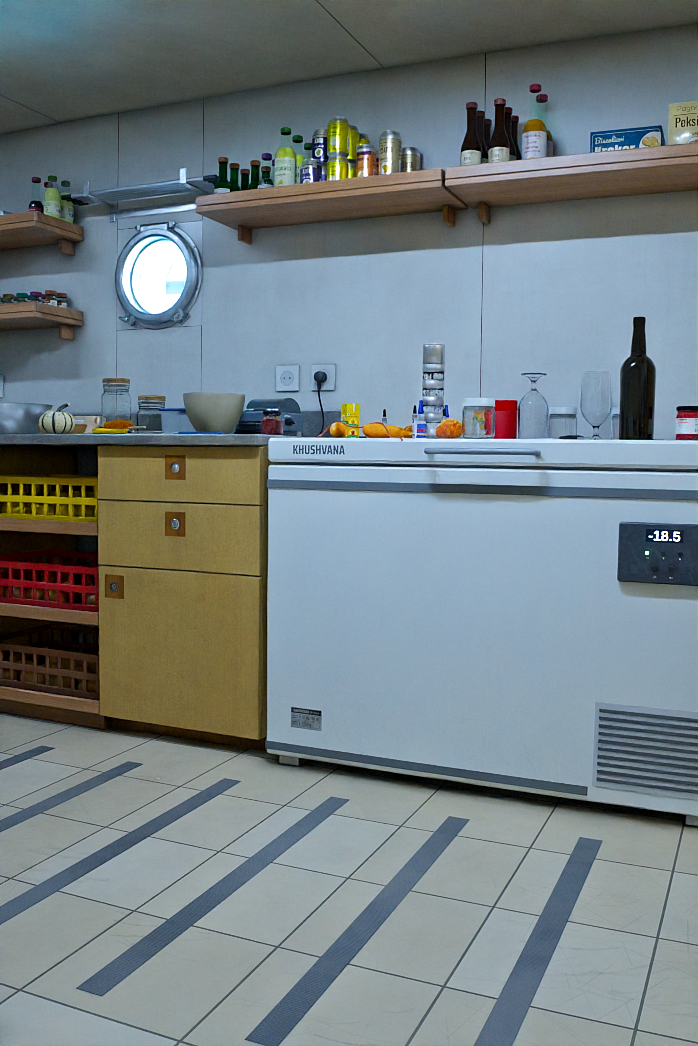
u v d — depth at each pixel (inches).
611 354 107.34
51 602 113.81
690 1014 54.31
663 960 60.49
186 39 108.02
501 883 71.91
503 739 89.08
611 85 105.50
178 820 83.65
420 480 90.92
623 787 84.78
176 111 128.33
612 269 106.73
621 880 72.44
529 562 87.15
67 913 65.89
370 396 119.36
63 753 101.77
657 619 82.87
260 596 100.59
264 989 56.85
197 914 66.18
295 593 96.97
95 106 129.47
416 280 116.07
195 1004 55.07
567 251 108.61
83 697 112.70
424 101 114.33
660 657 82.95
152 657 106.23
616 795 85.13
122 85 121.93
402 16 101.73
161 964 59.46
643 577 82.62
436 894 69.98
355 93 117.82
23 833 79.83
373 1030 52.79
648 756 83.76
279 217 118.17
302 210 114.64
